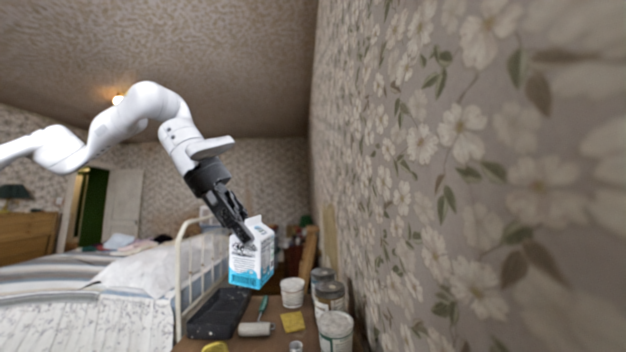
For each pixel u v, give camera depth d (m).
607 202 0.085
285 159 4.042
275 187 3.901
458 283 0.191
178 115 0.350
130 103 0.286
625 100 0.080
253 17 1.377
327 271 0.728
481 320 0.156
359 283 0.583
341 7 0.661
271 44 1.667
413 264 0.286
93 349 0.836
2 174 2.048
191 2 1.193
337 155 0.896
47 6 1.071
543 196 0.112
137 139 3.776
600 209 0.087
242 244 0.278
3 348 0.835
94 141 0.319
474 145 0.175
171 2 1.168
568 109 0.098
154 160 3.945
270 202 3.829
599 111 0.087
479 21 0.152
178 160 0.292
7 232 1.870
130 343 0.849
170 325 0.921
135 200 3.630
